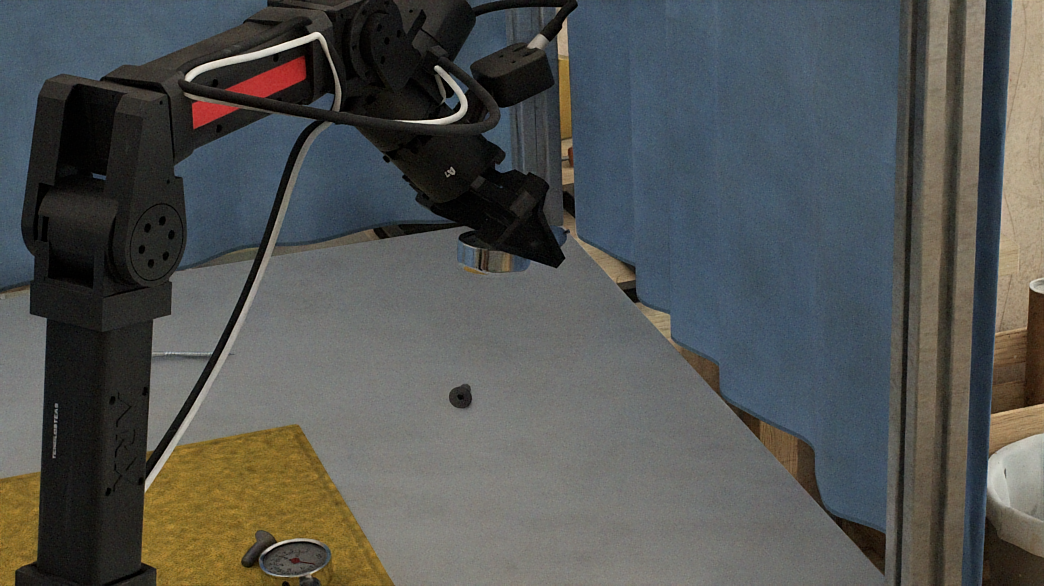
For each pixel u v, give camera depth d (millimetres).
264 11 1627
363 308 2300
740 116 1980
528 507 1942
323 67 1615
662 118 2187
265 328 2267
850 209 1804
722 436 2039
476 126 1526
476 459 2018
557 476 1987
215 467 2014
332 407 2115
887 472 1859
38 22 2282
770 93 1937
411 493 1970
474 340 2227
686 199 2135
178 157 1517
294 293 2337
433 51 1697
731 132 1996
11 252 2358
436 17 1725
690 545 1878
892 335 1645
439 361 2190
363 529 1920
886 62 1734
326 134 2407
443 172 1741
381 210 2472
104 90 1486
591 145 2369
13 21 2270
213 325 2278
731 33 1963
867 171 1781
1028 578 3110
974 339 1661
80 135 1523
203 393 1705
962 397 1637
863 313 1827
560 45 3164
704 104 2077
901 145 1583
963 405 1640
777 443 3411
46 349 1524
